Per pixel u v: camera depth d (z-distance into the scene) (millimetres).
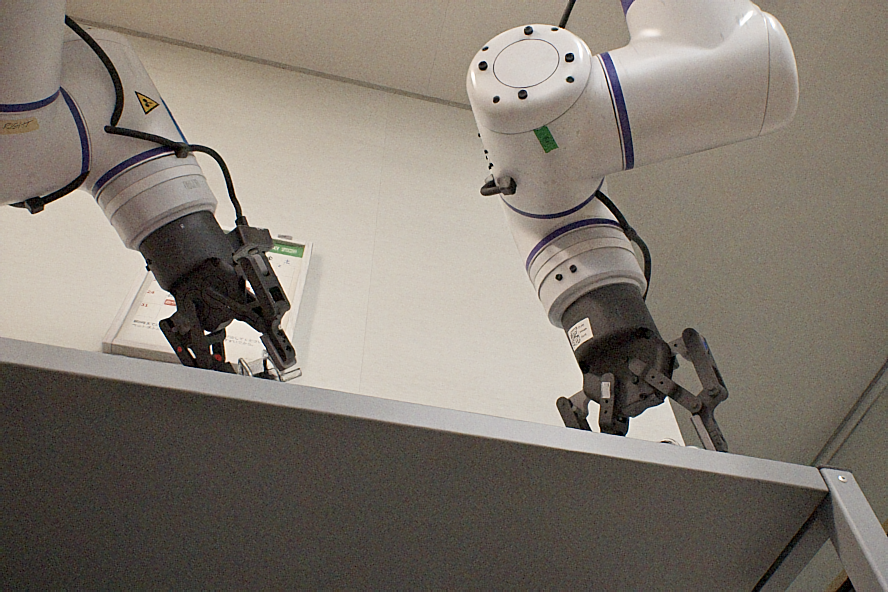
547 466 514
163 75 1719
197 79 1745
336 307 1211
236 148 1537
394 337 1187
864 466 2542
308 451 500
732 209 2181
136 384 464
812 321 2418
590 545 563
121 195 700
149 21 1844
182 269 705
